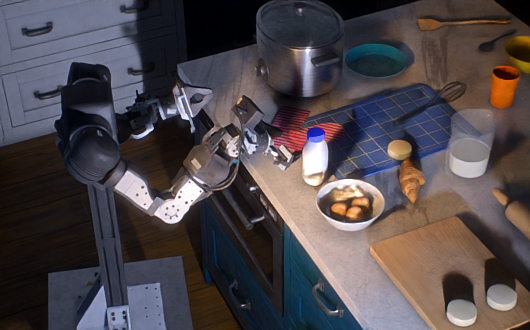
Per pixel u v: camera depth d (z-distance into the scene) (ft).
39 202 12.856
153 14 13.422
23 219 12.598
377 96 9.332
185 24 13.709
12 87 13.089
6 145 13.832
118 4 13.100
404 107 9.184
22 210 12.745
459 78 9.568
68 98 7.517
